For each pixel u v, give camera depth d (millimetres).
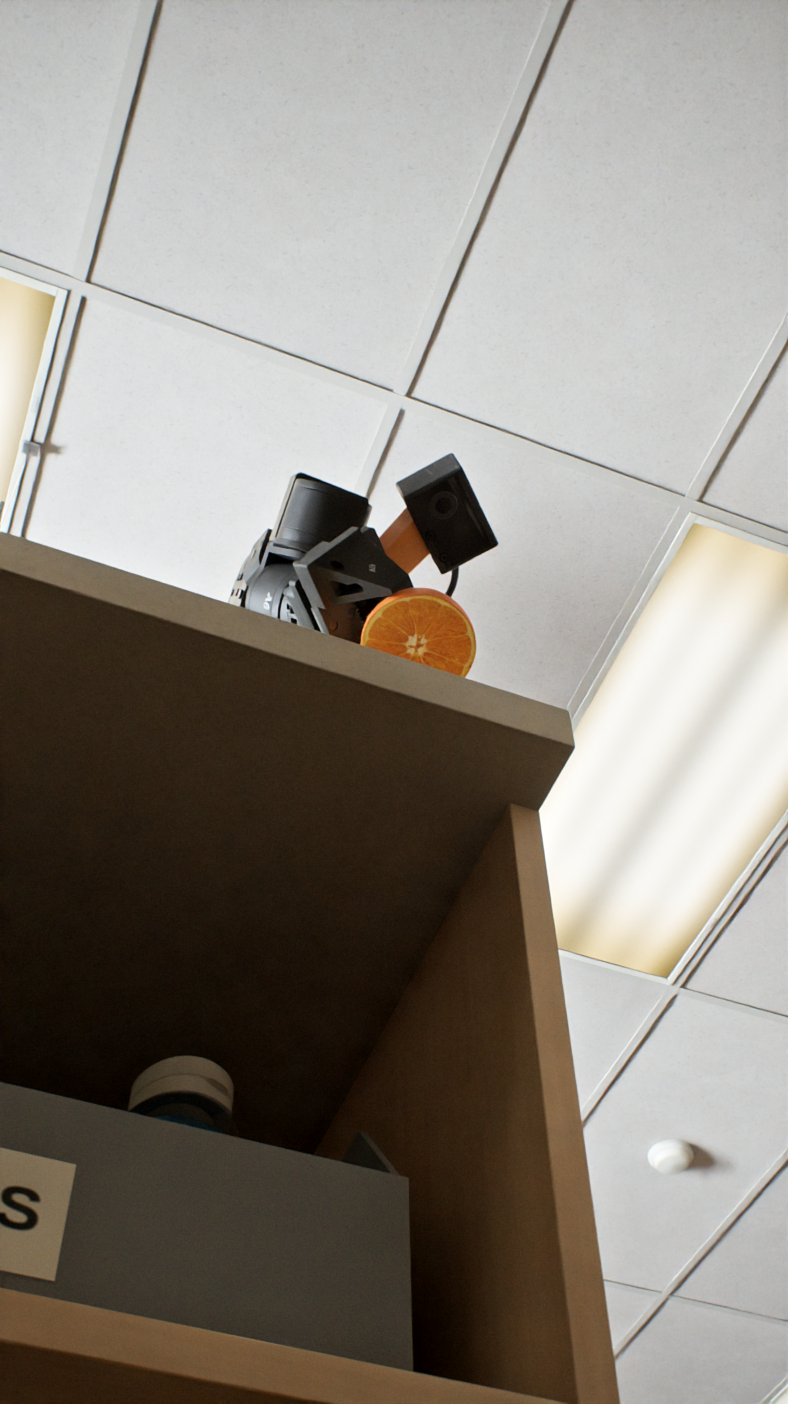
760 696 3159
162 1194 571
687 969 3668
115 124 2445
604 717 3193
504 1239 623
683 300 2634
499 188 2514
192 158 2484
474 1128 694
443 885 816
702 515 2890
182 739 754
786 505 2884
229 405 2756
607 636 3064
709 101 2429
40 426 2775
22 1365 471
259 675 730
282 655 723
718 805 3345
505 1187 638
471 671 3126
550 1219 585
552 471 2840
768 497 2874
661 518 2903
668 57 2388
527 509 2890
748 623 3046
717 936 3606
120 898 822
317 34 2367
